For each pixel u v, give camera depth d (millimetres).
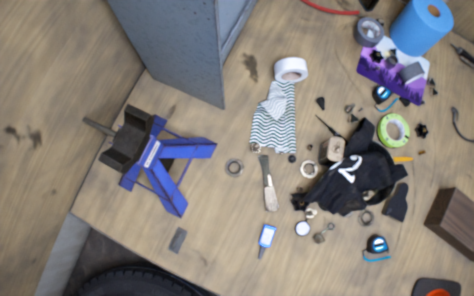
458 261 835
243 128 947
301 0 1062
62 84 625
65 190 814
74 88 676
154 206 886
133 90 977
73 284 1050
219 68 663
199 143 853
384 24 1056
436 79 1002
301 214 883
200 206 888
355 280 831
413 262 841
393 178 829
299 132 945
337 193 825
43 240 775
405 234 864
